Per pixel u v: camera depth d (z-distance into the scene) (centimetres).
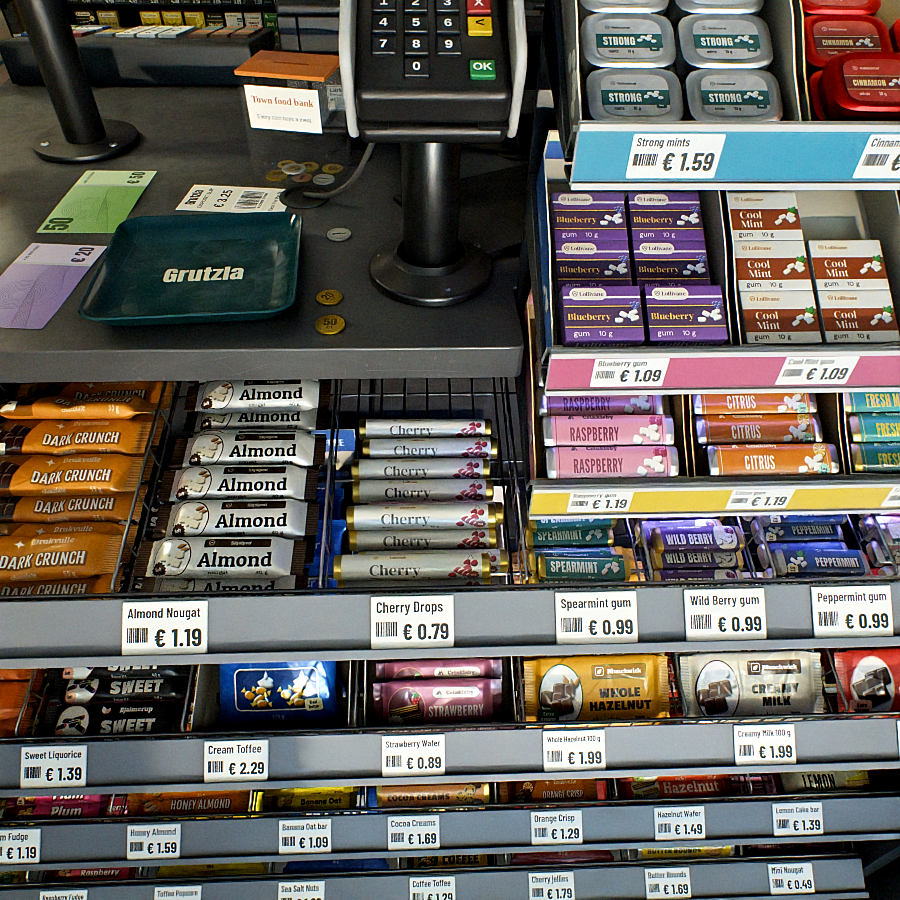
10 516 58.9
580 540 59.2
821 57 40.0
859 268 49.7
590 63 39.5
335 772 67.8
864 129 37.0
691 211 50.4
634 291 46.9
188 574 54.4
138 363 55.0
